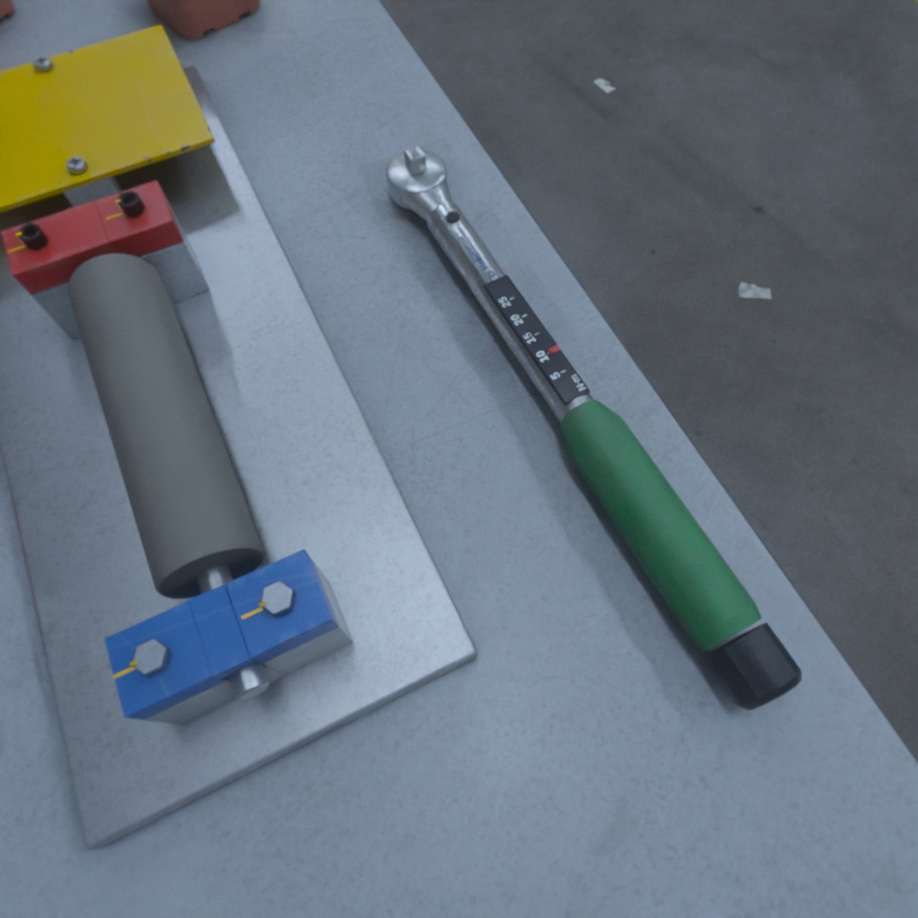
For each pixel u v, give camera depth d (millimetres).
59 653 266
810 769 258
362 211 381
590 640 279
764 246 1333
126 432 249
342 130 409
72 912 240
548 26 1629
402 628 270
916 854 246
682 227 1355
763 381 1200
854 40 1600
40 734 265
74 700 259
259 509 292
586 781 256
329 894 241
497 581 290
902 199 1383
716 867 244
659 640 279
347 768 259
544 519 302
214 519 235
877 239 1339
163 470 240
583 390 301
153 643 215
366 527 288
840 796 254
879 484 1115
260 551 247
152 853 247
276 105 418
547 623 282
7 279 346
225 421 310
